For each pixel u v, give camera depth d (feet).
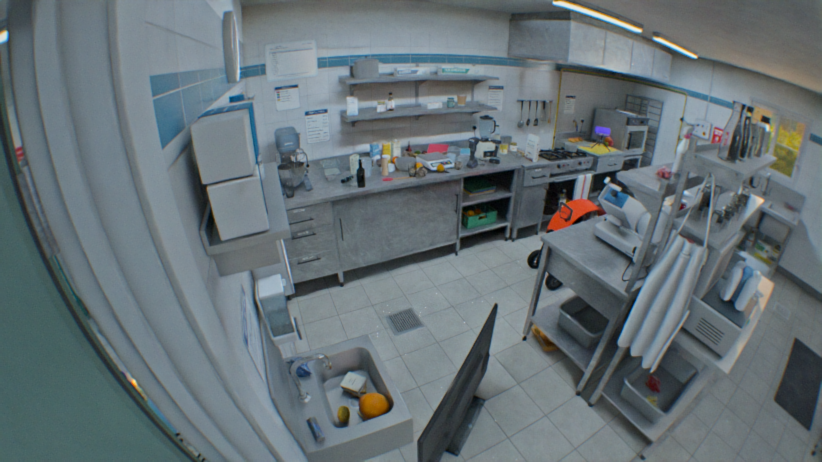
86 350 0.759
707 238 3.502
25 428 0.604
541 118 13.286
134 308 0.907
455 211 10.398
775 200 9.539
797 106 7.629
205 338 1.172
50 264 0.656
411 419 3.376
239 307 2.285
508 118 12.530
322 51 8.545
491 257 11.258
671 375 5.791
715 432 4.833
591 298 5.894
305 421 3.224
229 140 1.508
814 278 7.975
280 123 8.939
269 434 1.680
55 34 0.442
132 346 0.982
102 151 0.701
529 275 10.365
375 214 9.189
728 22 4.307
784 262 9.433
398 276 10.291
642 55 10.385
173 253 1.034
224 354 1.380
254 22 7.284
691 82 12.188
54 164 0.590
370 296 9.435
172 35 1.267
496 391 6.675
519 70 11.761
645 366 4.465
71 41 0.503
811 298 7.919
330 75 8.981
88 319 7.125
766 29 3.539
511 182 11.142
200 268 1.485
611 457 4.986
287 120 8.998
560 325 7.199
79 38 0.516
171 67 1.286
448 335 8.176
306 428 3.147
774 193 9.536
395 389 3.705
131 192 0.802
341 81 8.825
